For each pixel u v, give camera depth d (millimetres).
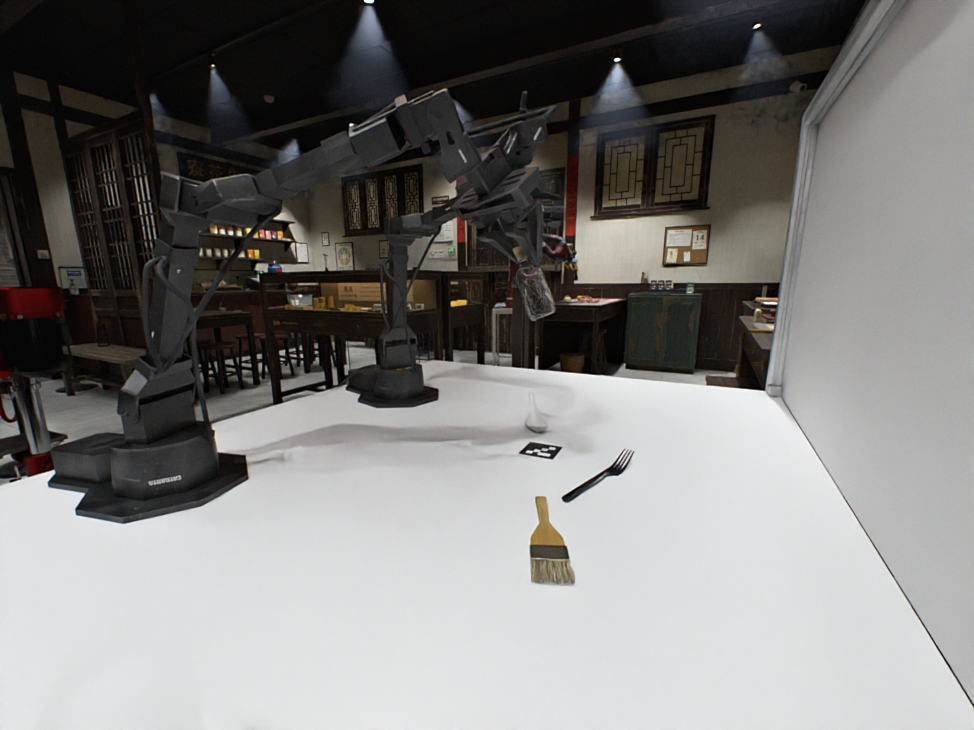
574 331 5195
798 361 942
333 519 546
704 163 4419
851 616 381
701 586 421
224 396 3837
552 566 441
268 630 372
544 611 391
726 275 4508
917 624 371
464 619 383
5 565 461
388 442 807
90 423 3122
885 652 344
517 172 508
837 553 469
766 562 455
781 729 286
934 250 418
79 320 4533
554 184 5172
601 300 4499
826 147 885
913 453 418
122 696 313
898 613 384
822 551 473
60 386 4269
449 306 3086
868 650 346
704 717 295
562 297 5401
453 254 6002
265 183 503
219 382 3878
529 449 767
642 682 321
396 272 1029
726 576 435
